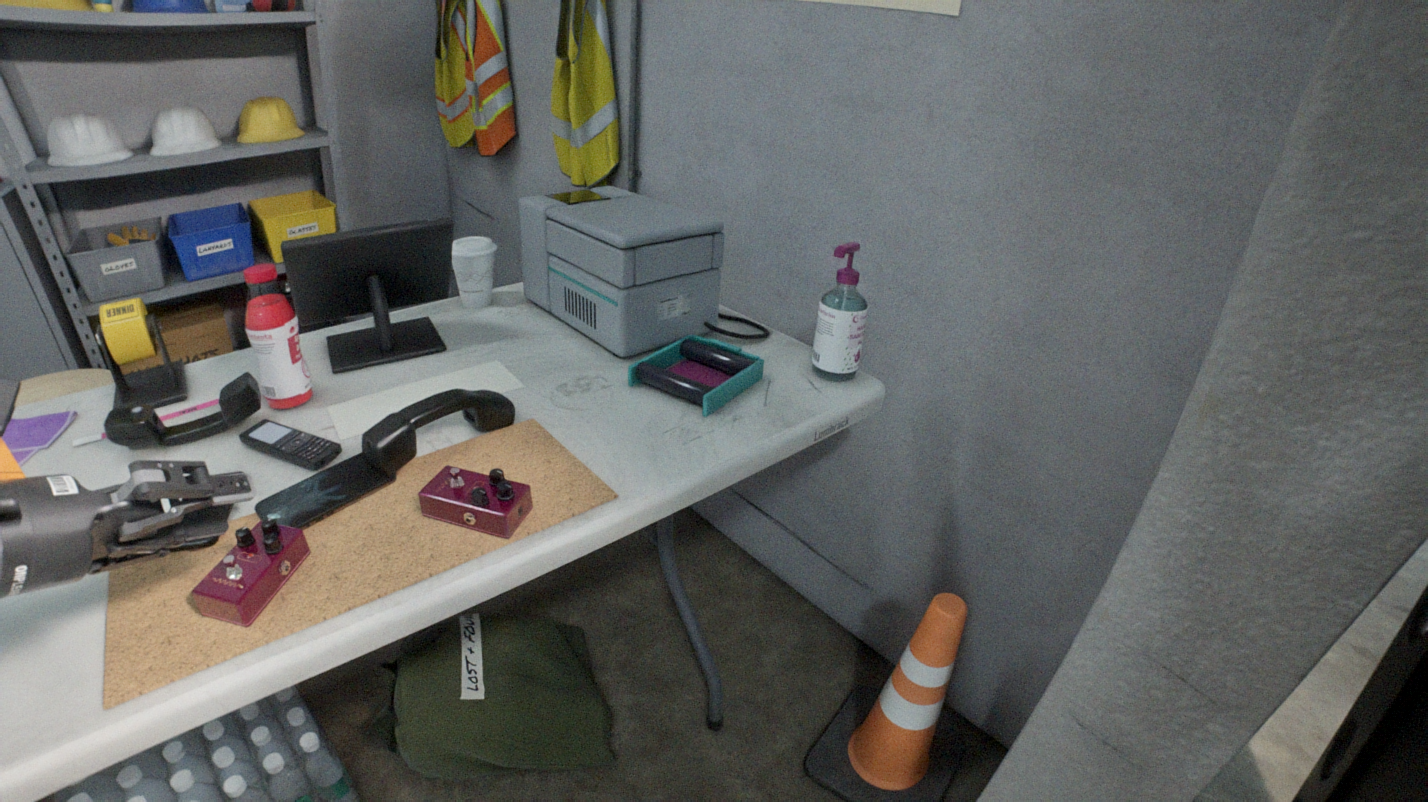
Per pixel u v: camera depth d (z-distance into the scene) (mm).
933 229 1067
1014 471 1067
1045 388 984
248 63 2025
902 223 1111
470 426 865
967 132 964
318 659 533
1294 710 1256
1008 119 905
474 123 2155
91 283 1650
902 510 1290
